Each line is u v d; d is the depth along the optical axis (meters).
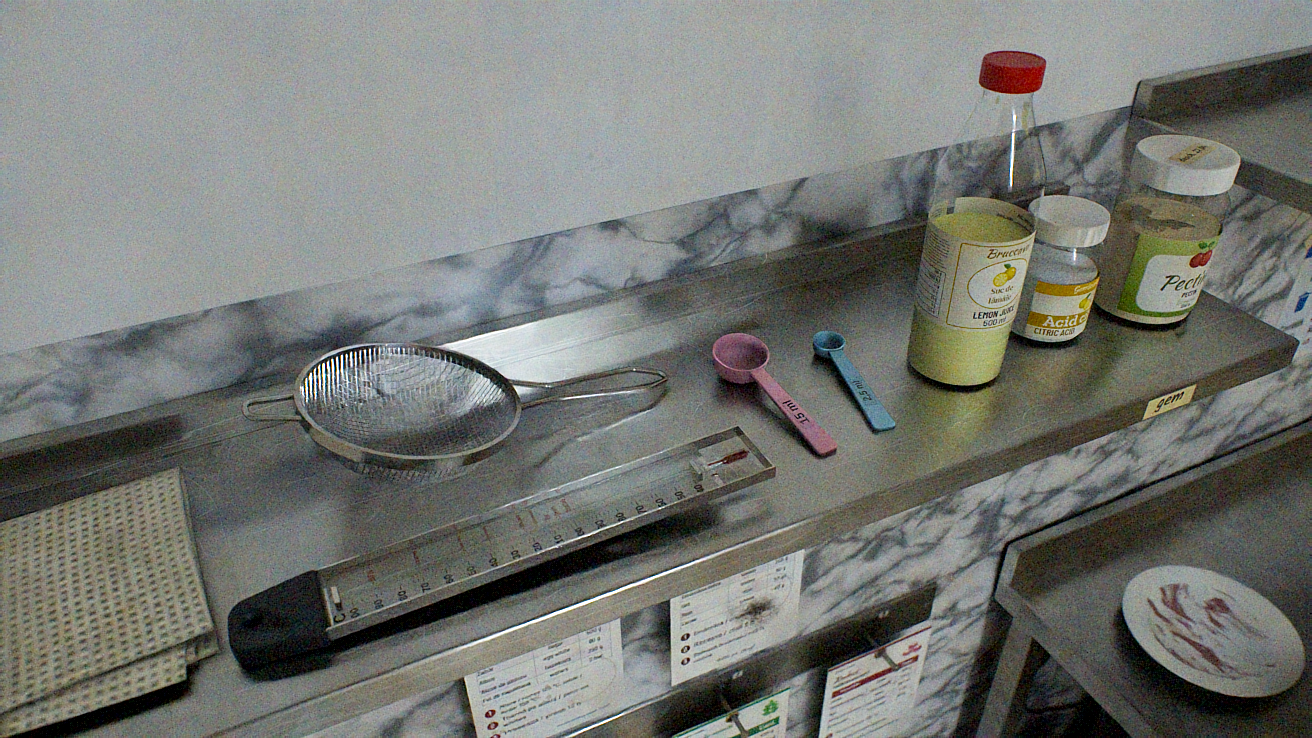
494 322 0.659
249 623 0.467
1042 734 1.540
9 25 0.457
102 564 0.500
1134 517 1.202
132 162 0.512
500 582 0.497
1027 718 1.476
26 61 0.467
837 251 0.747
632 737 1.012
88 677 0.441
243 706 0.438
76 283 0.533
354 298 0.608
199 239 0.549
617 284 0.692
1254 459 1.263
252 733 0.434
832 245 0.743
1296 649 1.042
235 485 0.567
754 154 0.685
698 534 0.523
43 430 0.568
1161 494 1.200
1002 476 1.062
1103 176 0.860
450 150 0.585
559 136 0.611
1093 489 1.170
